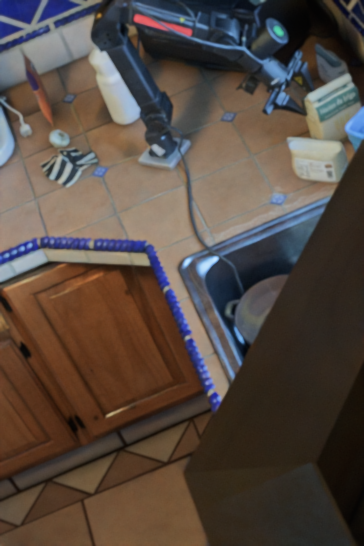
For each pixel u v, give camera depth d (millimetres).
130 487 3041
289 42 2606
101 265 2593
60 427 2940
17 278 2545
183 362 2912
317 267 444
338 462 402
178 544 2877
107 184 2512
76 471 3129
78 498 3065
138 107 2630
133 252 2360
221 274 2275
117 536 2945
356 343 412
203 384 2040
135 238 2363
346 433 404
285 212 2292
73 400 2881
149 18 2206
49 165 2579
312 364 411
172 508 2957
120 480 3066
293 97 2539
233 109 2571
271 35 2205
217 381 2035
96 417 2957
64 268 2555
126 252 2381
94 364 2812
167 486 3009
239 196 2361
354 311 423
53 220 2478
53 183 2569
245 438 397
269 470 385
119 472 3086
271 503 376
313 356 414
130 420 3044
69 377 2816
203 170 2452
